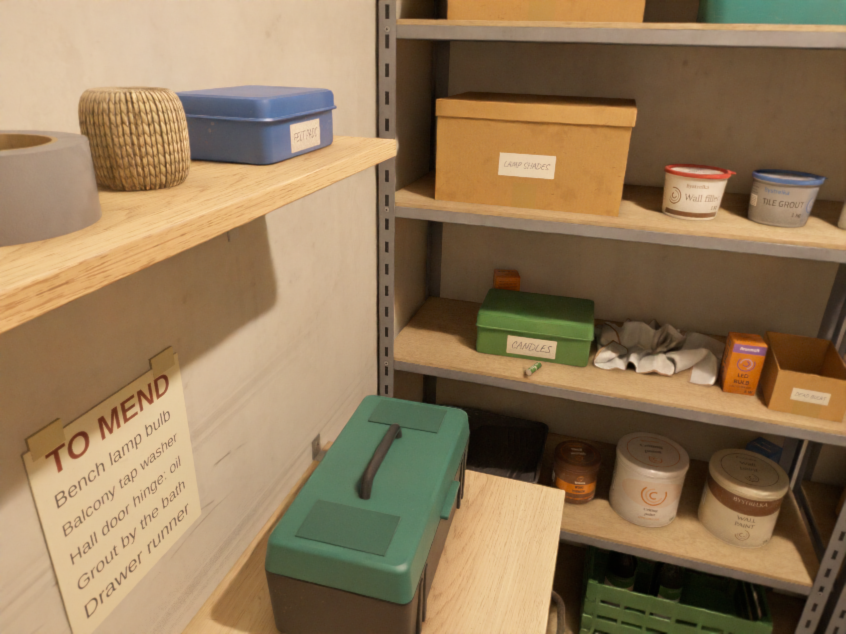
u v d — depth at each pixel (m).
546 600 0.875
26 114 0.500
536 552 0.958
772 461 1.449
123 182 0.460
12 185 0.331
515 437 1.717
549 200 1.229
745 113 1.373
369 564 0.725
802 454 1.628
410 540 0.759
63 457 0.582
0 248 0.335
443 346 1.472
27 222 0.342
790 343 1.372
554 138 1.182
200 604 0.855
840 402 1.193
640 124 1.444
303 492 0.835
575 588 1.795
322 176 0.577
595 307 1.643
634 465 1.426
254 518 0.971
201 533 0.832
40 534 0.573
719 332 1.572
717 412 1.239
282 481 1.049
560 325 1.363
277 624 0.807
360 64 1.117
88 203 0.377
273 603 0.791
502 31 1.091
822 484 1.629
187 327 0.740
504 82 1.498
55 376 0.564
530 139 1.196
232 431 0.872
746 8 1.047
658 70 1.392
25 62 0.493
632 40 1.037
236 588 0.881
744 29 0.986
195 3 0.674
